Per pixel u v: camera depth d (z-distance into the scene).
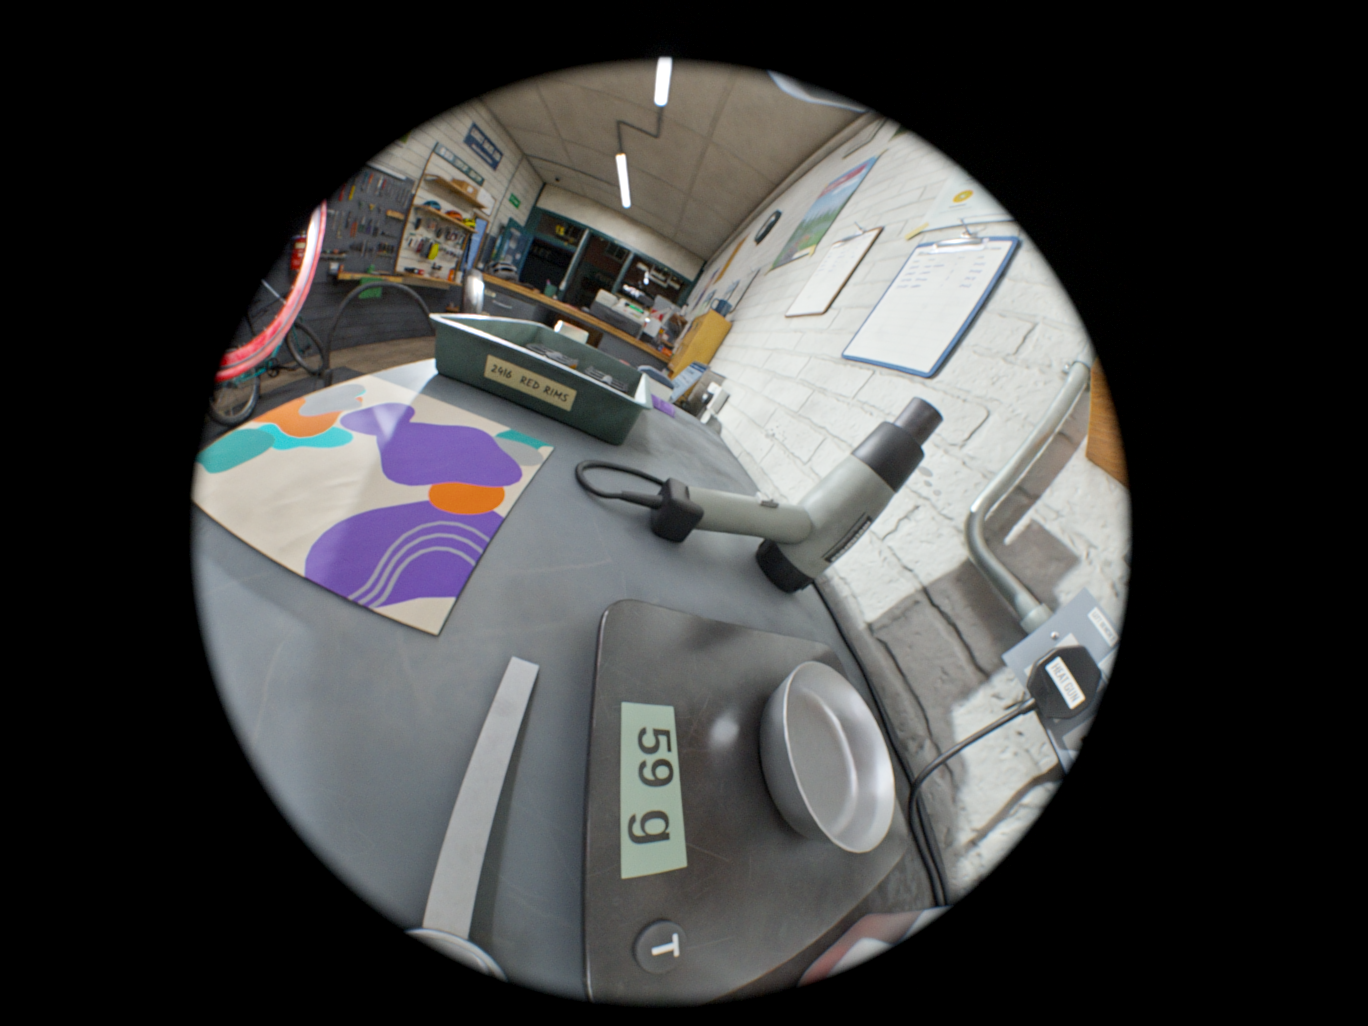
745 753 0.098
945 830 0.096
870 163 0.357
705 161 1.314
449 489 0.138
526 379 0.250
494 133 1.075
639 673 0.106
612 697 0.093
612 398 0.272
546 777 0.073
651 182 1.932
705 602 0.191
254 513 0.053
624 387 0.503
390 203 0.896
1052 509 0.111
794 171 1.012
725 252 2.490
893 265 0.318
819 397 0.463
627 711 0.091
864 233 0.386
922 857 0.080
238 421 0.486
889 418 0.309
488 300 1.235
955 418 0.216
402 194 0.922
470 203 1.711
